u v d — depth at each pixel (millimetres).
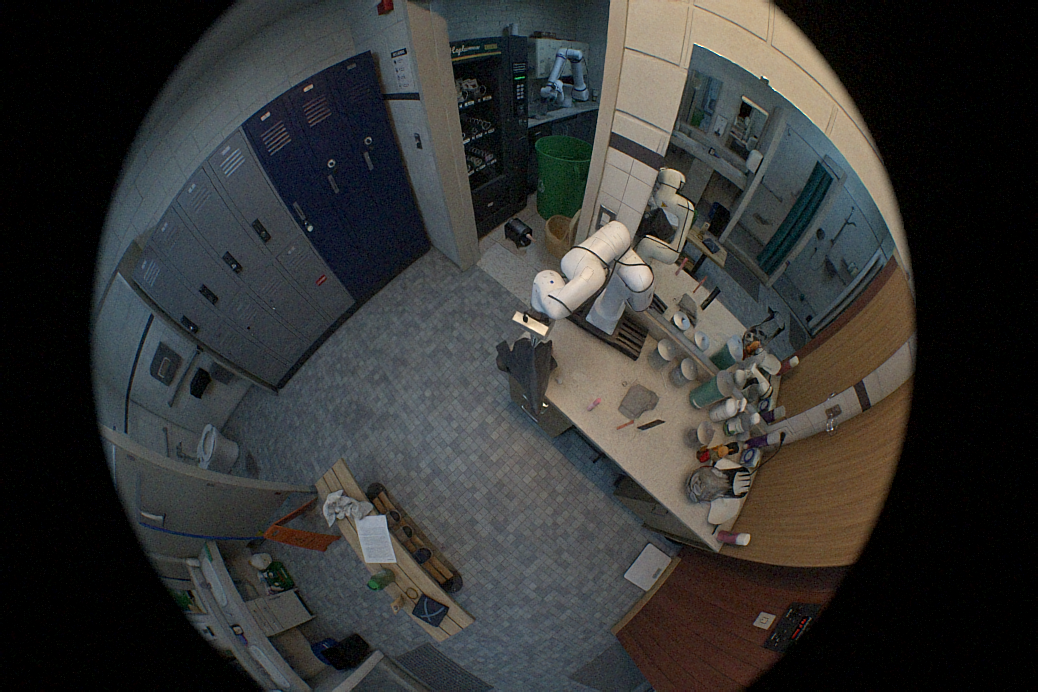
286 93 657
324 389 1903
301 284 1600
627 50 355
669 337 955
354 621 977
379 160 1502
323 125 1007
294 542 1018
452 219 1834
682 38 221
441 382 1905
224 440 1398
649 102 440
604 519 1399
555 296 569
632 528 1341
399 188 1801
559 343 1059
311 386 1917
